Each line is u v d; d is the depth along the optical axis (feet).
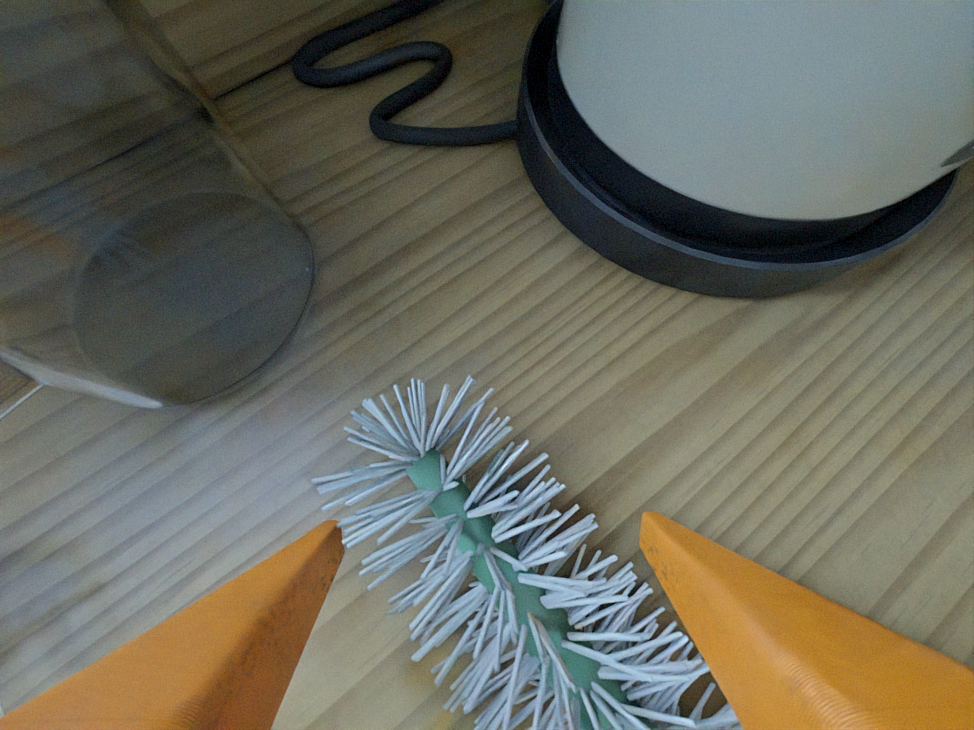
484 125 0.521
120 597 0.370
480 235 0.494
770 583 0.197
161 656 0.165
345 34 0.584
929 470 0.403
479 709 0.342
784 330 0.452
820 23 0.242
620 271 0.477
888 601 0.367
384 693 0.346
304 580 0.226
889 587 0.370
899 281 0.472
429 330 0.454
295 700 0.344
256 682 0.175
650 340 0.449
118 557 0.380
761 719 0.166
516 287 0.471
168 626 0.182
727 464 0.406
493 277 0.475
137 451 0.412
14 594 0.371
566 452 0.410
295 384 0.434
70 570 0.377
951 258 0.481
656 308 0.462
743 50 0.271
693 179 0.364
